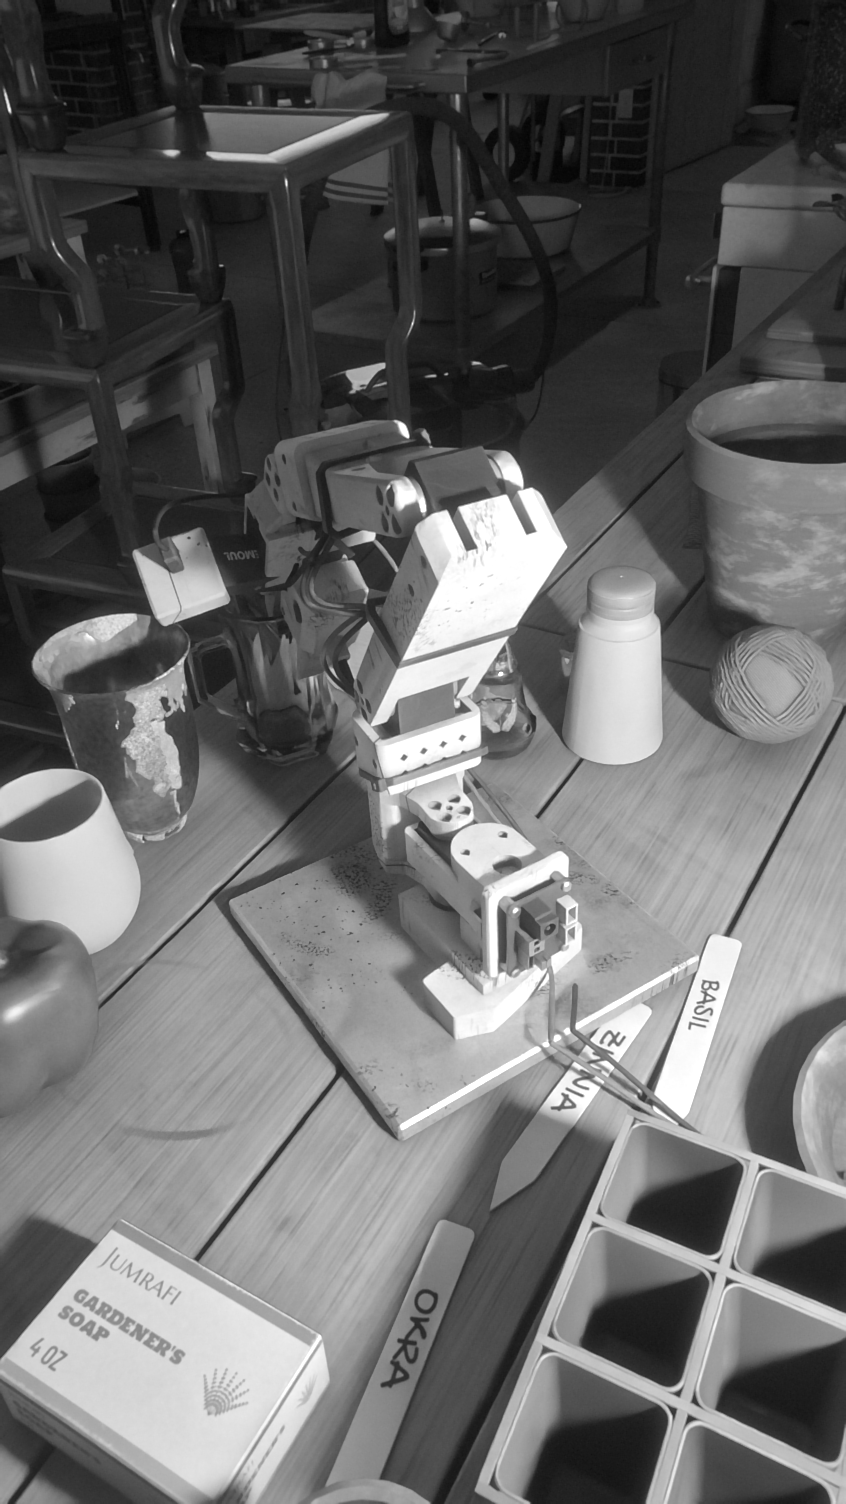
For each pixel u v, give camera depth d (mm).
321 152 1093
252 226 5626
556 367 3860
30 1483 400
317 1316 439
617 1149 424
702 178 5986
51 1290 453
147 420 3472
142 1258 426
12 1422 416
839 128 1691
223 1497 365
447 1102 500
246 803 688
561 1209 469
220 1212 475
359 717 538
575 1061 504
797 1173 414
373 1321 436
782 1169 415
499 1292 443
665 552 919
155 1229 470
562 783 697
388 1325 435
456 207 3017
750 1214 408
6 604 1878
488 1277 448
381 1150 494
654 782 687
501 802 660
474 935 532
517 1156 487
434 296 3395
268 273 4947
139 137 1177
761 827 650
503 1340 429
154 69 6986
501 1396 414
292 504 521
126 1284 418
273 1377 390
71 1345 402
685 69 5919
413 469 422
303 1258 457
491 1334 431
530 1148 490
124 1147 502
